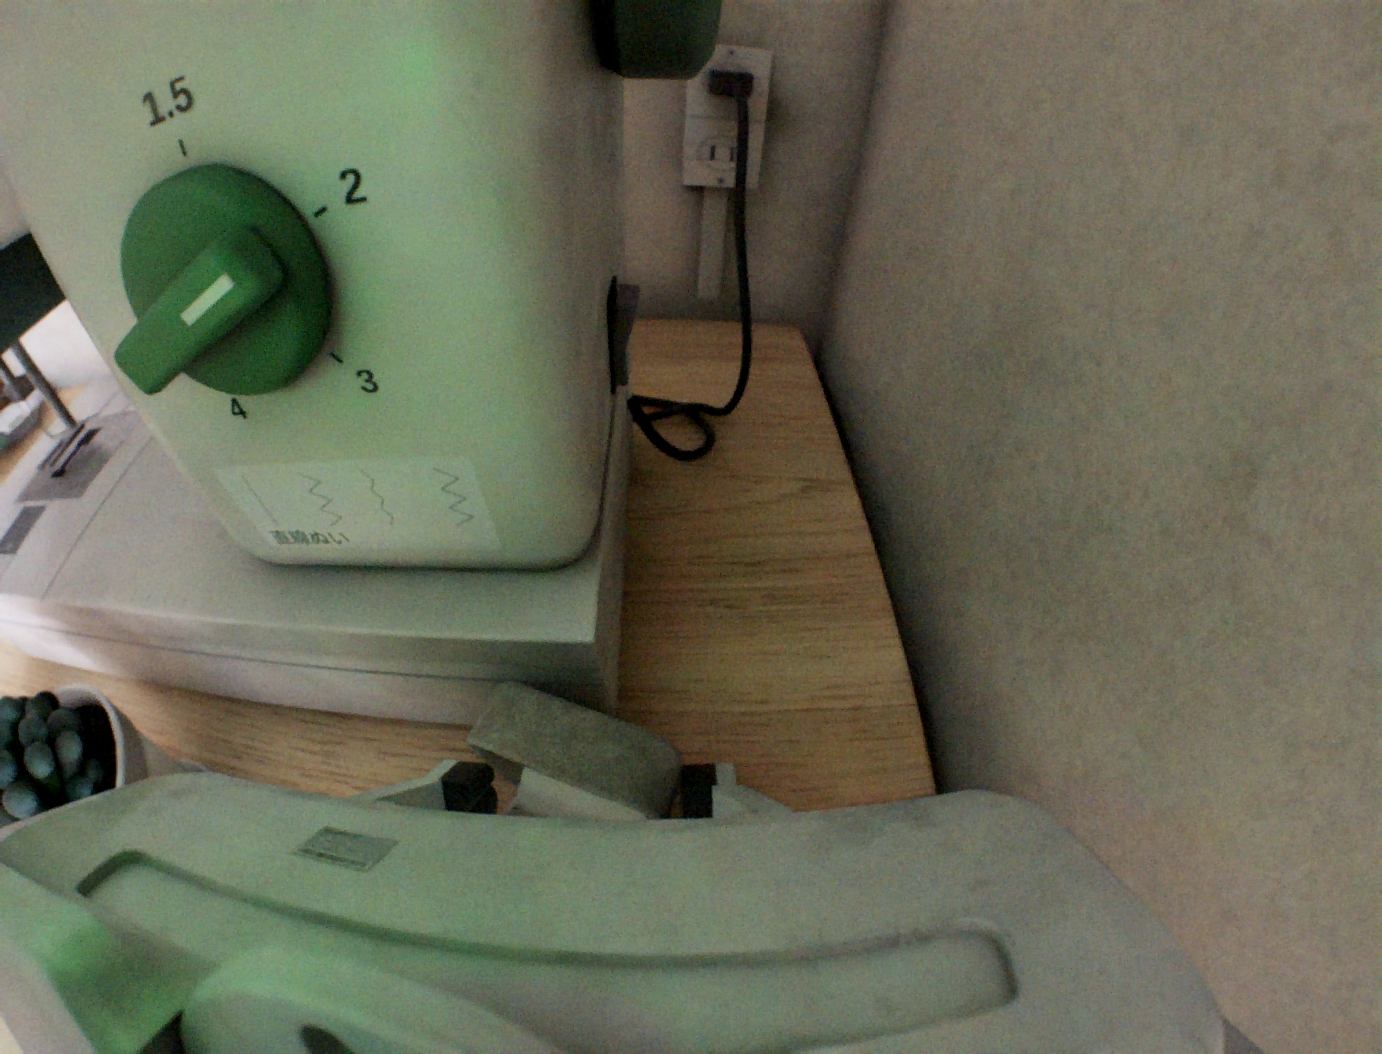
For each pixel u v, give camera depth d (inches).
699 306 15.60
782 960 2.12
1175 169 3.30
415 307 2.77
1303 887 2.08
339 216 2.24
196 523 5.47
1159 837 3.78
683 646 8.68
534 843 3.13
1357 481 2.10
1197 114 2.80
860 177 11.84
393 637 4.86
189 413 3.10
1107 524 5.05
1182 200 3.34
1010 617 6.96
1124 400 4.67
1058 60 4.37
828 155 11.79
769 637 8.88
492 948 2.12
